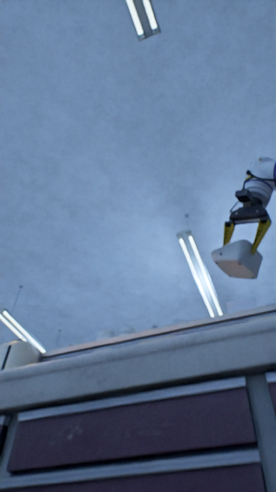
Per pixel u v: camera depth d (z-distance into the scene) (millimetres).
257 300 5266
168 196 4117
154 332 1594
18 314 5601
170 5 2913
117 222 4379
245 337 779
